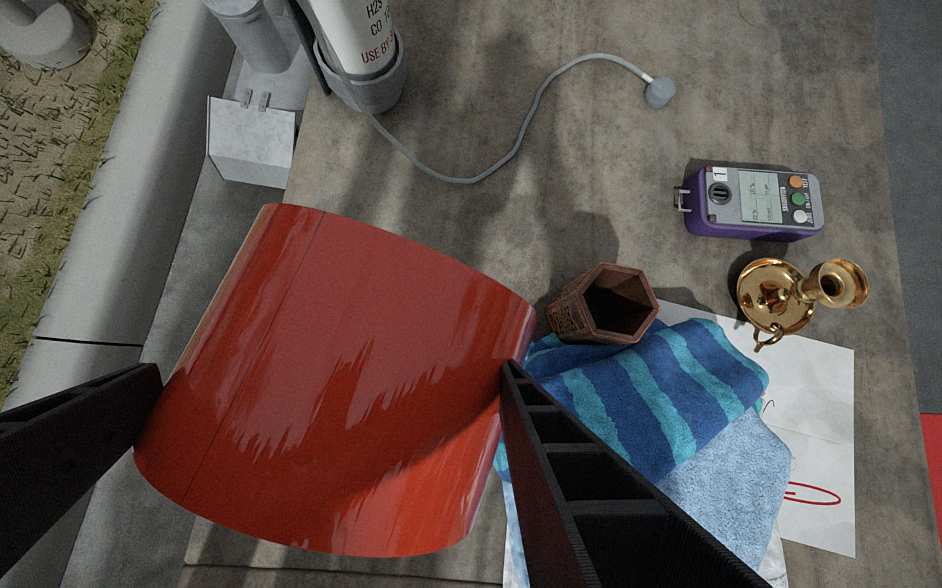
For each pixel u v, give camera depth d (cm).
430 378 8.3
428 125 43.7
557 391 28.7
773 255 44.7
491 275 40.7
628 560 5.3
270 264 8.6
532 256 41.7
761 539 28.4
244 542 33.5
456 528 9.2
